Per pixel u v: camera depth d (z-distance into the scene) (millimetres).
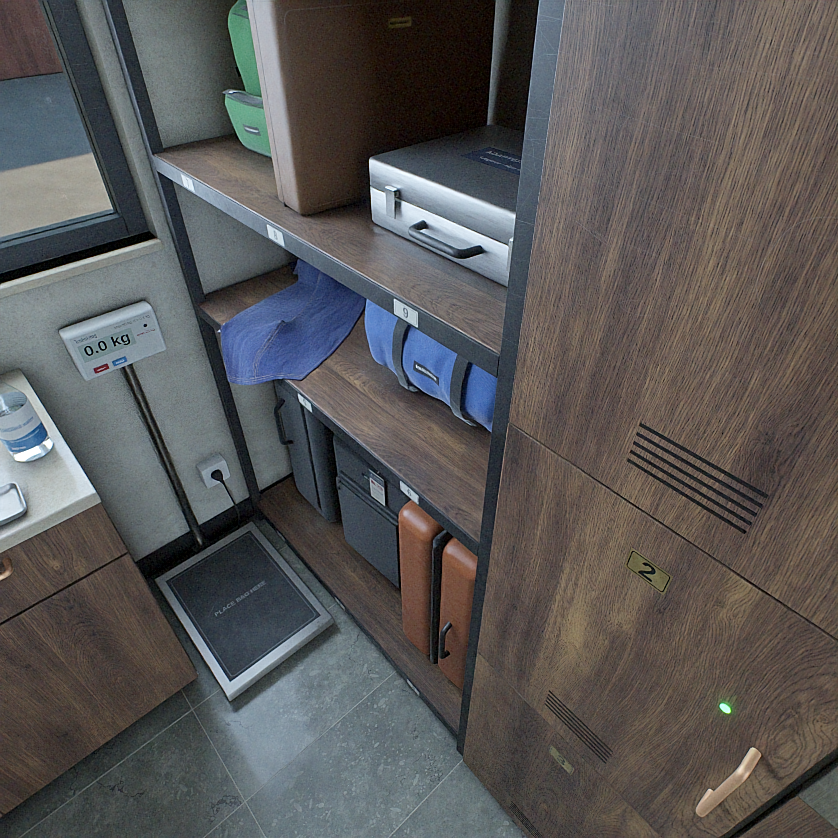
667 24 375
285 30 829
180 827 1418
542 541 749
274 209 1036
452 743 1560
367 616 1735
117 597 1247
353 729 1587
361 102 954
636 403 532
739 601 543
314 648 1763
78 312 1379
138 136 1280
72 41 1165
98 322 1365
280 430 1798
